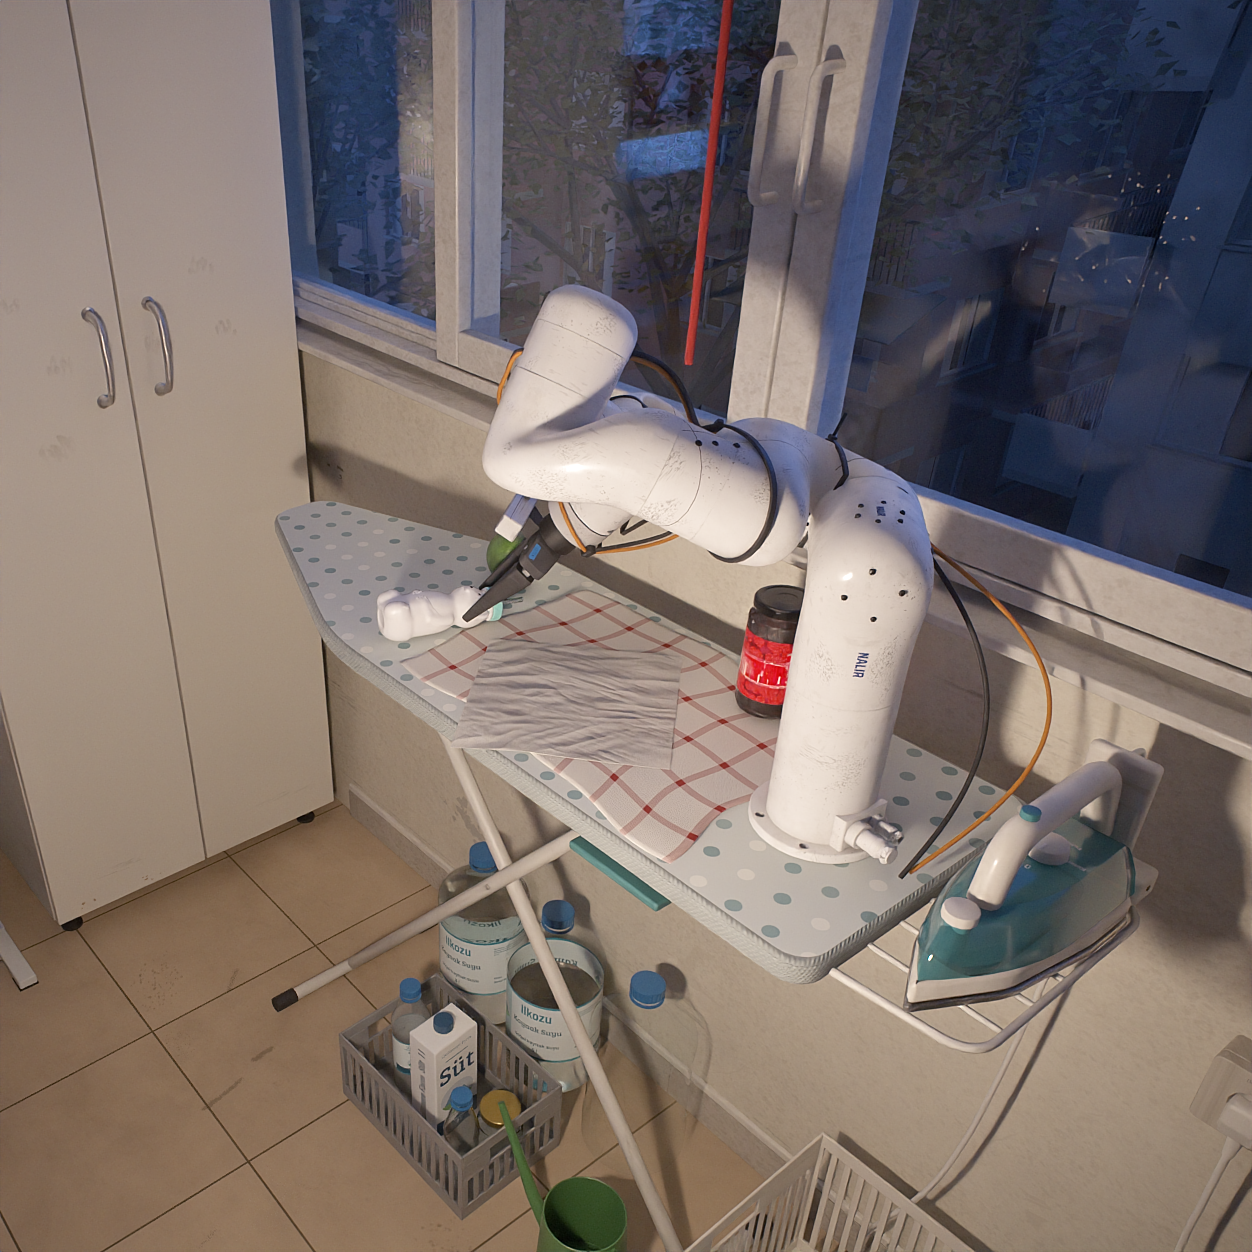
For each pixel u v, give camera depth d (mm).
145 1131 1910
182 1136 1902
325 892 2371
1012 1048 1300
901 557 938
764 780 1199
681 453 951
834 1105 1662
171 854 2302
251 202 1839
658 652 1411
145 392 1864
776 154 1225
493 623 1470
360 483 2087
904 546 941
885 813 1138
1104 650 1143
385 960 2216
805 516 965
